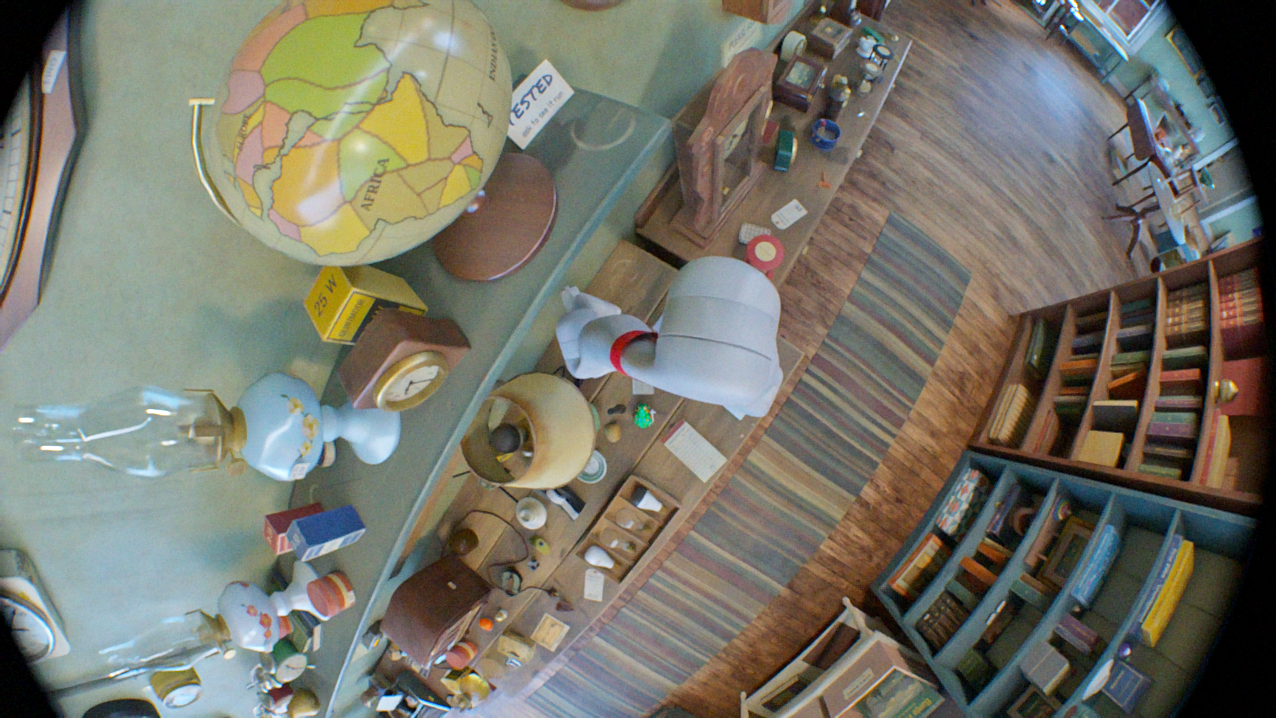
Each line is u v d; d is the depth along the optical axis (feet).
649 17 1.641
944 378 5.031
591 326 1.544
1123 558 1.119
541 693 6.283
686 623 5.771
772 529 5.582
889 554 5.065
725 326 0.828
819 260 5.648
